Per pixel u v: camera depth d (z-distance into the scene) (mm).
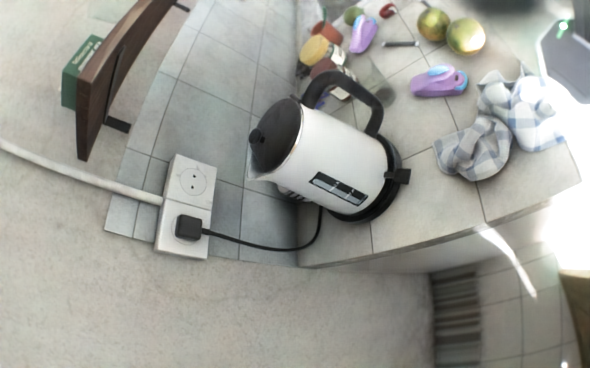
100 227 340
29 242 239
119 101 430
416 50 498
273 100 741
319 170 375
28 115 281
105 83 277
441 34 419
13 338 153
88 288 288
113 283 322
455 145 362
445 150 373
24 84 278
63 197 306
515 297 743
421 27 436
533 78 257
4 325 150
